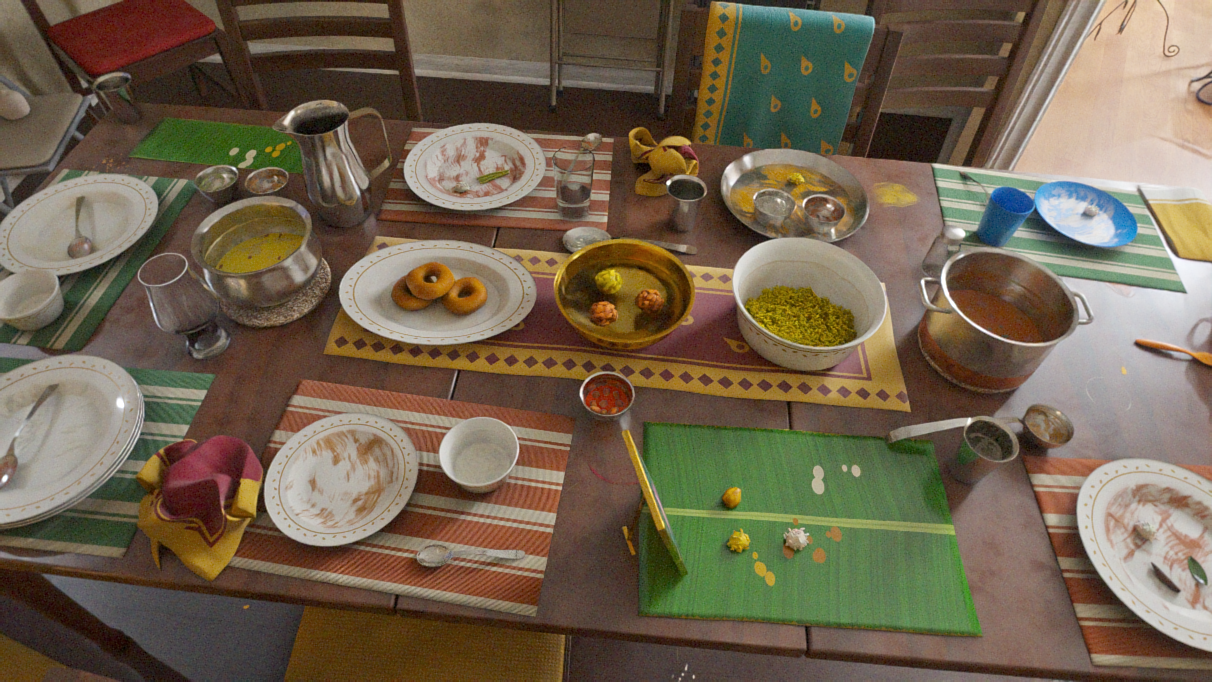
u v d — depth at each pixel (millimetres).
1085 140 2878
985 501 981
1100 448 1041
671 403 1070
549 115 2858
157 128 1464
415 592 877
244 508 902
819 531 945
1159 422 1074
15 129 1969
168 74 2981
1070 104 3048
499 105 2893
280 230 1211
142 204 1285
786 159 1448
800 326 1138
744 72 1498
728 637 856
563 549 920
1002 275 1144
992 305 1162
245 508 903
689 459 1008
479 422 985
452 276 1155
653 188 1369
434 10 2820
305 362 1097
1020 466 1018
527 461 999
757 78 1493
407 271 1214
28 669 1069
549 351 1124
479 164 1410
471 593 879
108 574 880
